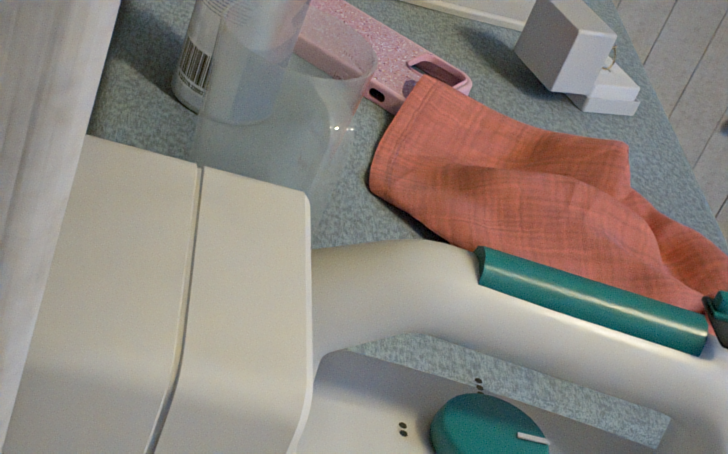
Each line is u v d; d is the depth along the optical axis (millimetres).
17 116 151
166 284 214
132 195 231
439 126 756
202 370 201
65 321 198
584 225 666
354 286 389
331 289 389
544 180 687
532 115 829
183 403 200
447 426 433
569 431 468
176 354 202
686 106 2188
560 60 828
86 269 210
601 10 1030
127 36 735
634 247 680
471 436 433
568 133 825
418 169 718
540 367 407
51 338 196
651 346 408
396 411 445
